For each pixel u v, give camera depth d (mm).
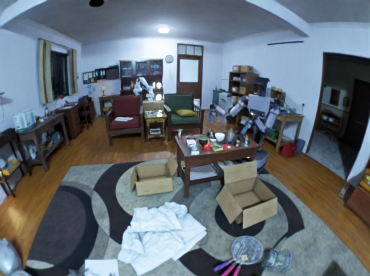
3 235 466
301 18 1593
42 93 2046
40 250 617
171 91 5378
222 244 1013
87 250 824
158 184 1532
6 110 1104
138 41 4346
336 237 722
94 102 4728
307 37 1871
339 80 2847
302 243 840
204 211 1375
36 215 942
